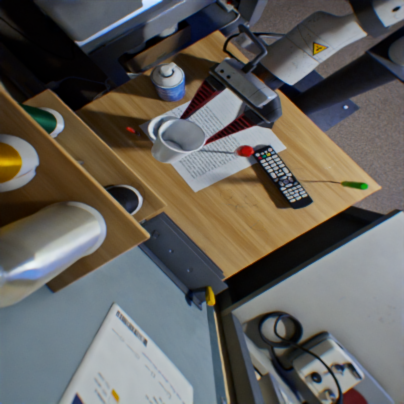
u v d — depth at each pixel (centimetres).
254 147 84.4
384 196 169.5
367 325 83.6
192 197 83.9
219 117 84.7
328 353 77.4
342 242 86.1
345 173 84.2
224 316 83.3
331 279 84.1
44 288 32.4
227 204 83.8
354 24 44.5
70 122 57.6
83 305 35.1
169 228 66.8
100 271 44.0
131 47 108.0
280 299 83.9
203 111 84.8
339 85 114.2
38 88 125.7
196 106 59.1
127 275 49.6
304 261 95.7
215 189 84.0
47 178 33.3
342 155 84.3
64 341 29.1
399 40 84.4
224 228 83.6
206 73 85.2
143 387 33.0
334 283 84.0
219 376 48.0
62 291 34.2
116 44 100.3
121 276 47.7
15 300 20.5
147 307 46.5
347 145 170.5
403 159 170.2
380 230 84.6
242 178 84.1
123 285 46.0
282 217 83.7
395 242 84.4
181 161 84.2
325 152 84.4
